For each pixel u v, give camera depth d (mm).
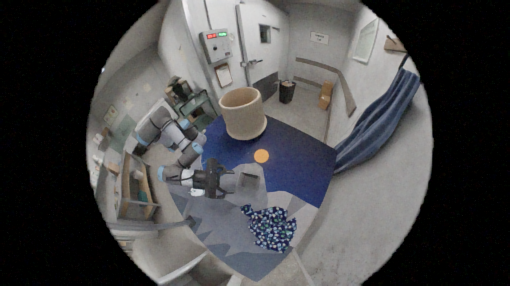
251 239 280
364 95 392
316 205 337
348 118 646
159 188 1121
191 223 299
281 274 410
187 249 568
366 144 267
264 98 2024
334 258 98
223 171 336
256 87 1581
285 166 464
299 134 564
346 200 286
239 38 759
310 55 1604
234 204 378
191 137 482
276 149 521
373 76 243
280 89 1818
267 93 2018
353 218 176
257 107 416
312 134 1554
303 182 409
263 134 584
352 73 651
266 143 547
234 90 477
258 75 1435
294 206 353
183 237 686
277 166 468
